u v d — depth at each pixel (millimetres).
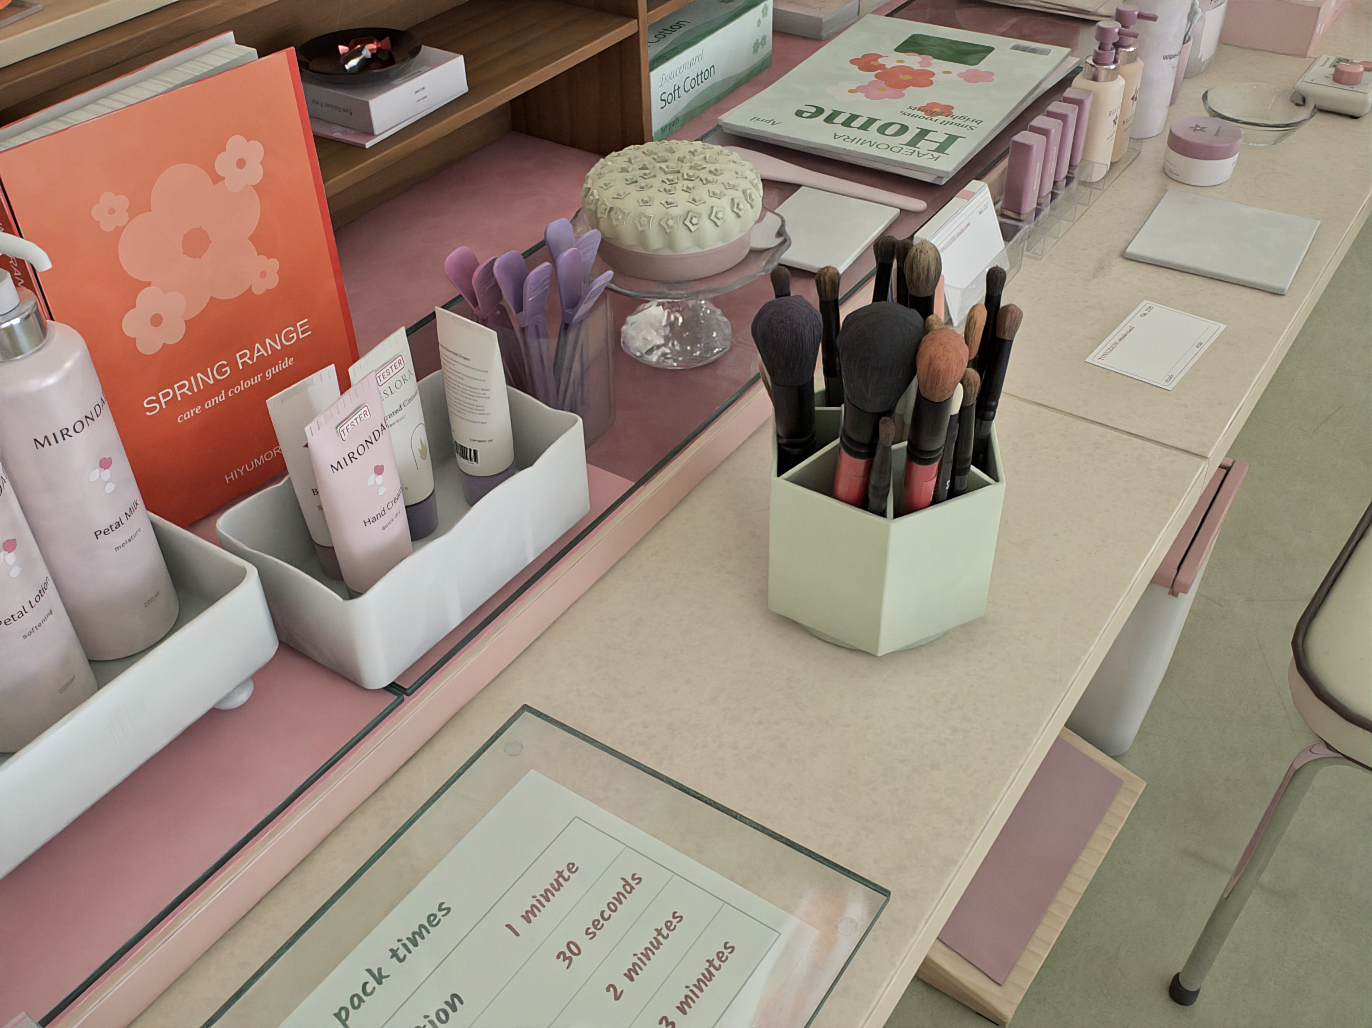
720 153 747
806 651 643
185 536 566
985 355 611
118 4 616
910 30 1135
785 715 612
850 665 635
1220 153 986
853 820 566
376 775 578
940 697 618
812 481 611
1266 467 1920
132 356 613
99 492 520
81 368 497
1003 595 669
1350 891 1378
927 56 1089
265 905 541
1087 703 1477
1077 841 1349
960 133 975
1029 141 892
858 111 1009
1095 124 977
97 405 509
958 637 648
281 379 684
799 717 611
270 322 664
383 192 956
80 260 575
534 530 638
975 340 590
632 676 633
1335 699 998
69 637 524
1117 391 803
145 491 649
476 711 619
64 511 514
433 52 820
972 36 1121
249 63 598
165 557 587
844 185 942
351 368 588
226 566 557
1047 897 1300
